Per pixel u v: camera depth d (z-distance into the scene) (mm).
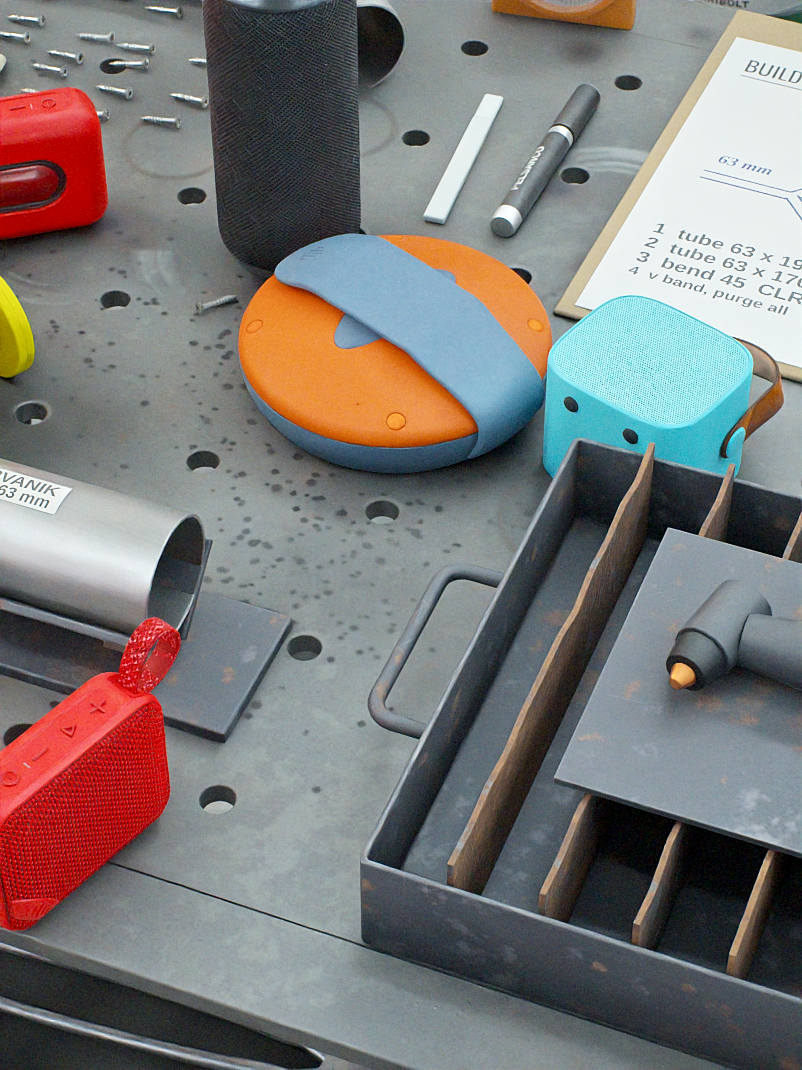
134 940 1090
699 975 1011
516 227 1425
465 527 1267
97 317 1382
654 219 1434
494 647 1173
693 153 1478
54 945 1089
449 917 1050
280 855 1122
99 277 1406
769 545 1227
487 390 1270
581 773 1060
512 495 1283
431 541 1260
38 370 1351
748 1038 1027
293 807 1141
